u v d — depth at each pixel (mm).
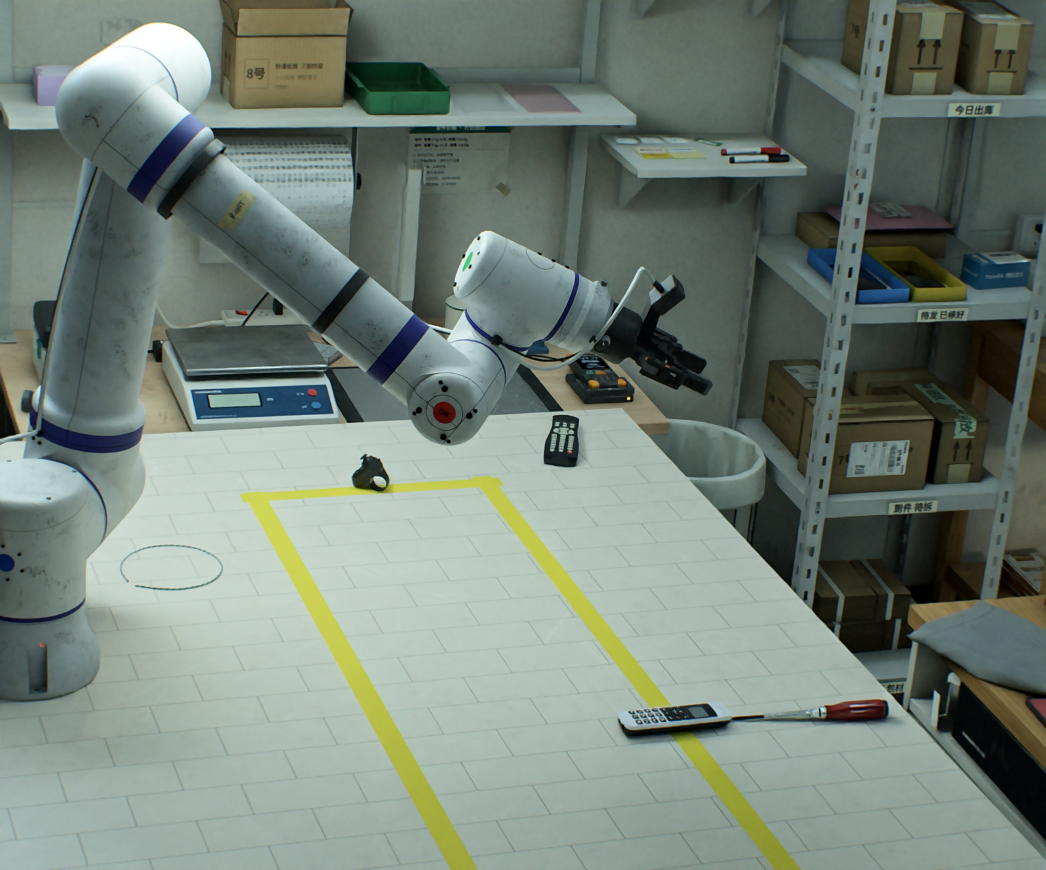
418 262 5142
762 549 5663
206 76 3397
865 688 3667
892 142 5360
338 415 4578
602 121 4829
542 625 3768
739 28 5152
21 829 3141
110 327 3440
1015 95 4918
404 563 3924
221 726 3416
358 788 3296
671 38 5116
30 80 4709
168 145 3180
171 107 3206
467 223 5140
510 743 3437
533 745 3437
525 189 5150
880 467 5171
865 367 5557
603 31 5066
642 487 4268
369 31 4921
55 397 3499
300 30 4644
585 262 5254
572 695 3576
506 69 4982
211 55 4846
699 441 5416
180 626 3672
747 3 5130
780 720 3558
